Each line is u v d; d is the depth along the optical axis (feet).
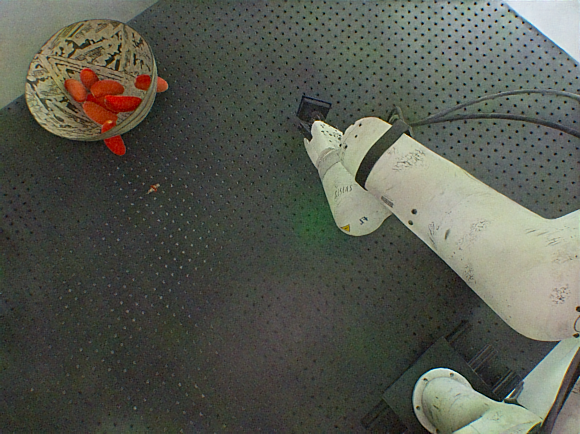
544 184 2.955
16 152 3.136
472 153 3.032
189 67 3.290
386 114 3.134
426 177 1.273
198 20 3.405
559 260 0.876
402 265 2.832
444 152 3.040
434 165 1.280
